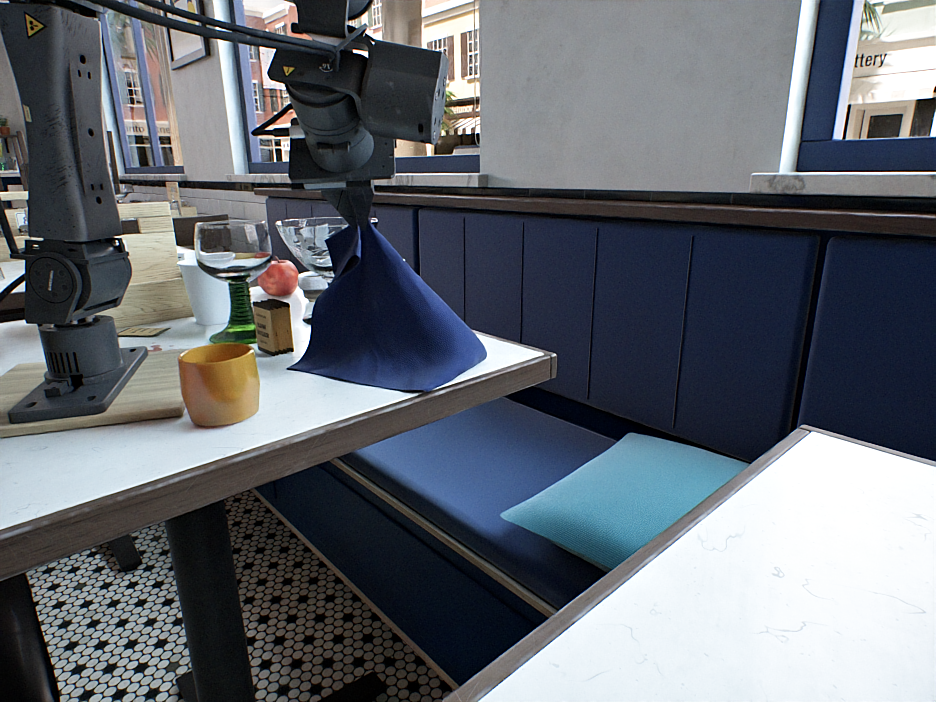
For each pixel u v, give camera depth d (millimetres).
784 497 398
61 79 490
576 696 251
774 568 329
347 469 1114
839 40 877
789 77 882
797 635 282
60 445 488
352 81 469
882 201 826
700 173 1013
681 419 1067
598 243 1131
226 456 469
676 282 1024
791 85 884
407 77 465
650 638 281
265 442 490
